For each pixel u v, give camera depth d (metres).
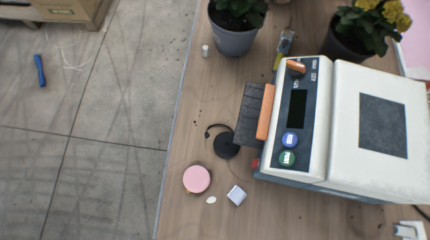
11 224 1.211
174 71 1.550
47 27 1.705
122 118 1.437
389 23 0.354
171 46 1.620
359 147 0.308
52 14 1.524
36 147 1.369
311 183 0.354
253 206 0.422
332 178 0.295
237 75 0.515
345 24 0.398
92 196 1.273
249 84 0.426
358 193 0.338
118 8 1.757
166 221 0.412
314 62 0.364
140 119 1.435
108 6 1.748
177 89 1.504
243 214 0.417
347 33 0.407
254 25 0.421
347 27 0.395
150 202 1.267
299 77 0.364
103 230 1.210
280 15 0.577
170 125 1.422
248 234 0.405
